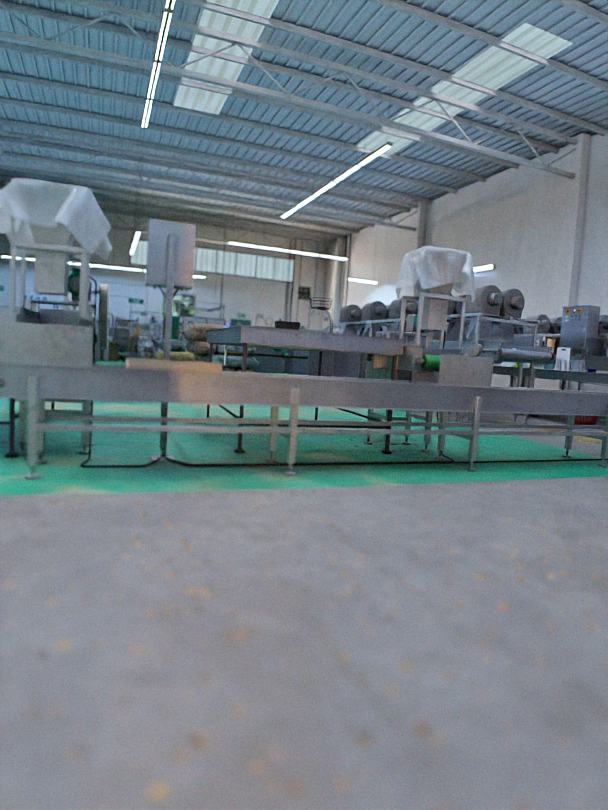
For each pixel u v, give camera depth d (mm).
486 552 1977
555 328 9682
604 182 10694
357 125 11375
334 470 3258
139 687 1048
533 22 7513
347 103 10690
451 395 3446
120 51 9125
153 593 1467
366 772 864
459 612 1476
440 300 3749
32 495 2287
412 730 976
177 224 3130
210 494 2527
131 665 1121
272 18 7914
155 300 22031
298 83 9997
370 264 20475
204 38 8524
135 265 21565
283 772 853
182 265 3169
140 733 917
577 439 5602
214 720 969
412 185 15544
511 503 2730
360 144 12637
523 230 12904
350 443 4332
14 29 8461
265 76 9740
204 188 17239
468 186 14938
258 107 11066
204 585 1544
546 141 11651
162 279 3143
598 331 8770
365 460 3648
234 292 23200
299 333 3614
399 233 18486
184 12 7867
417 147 12691
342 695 1072
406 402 3326
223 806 774
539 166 10745
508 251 13397
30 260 20117
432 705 1054
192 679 1090
